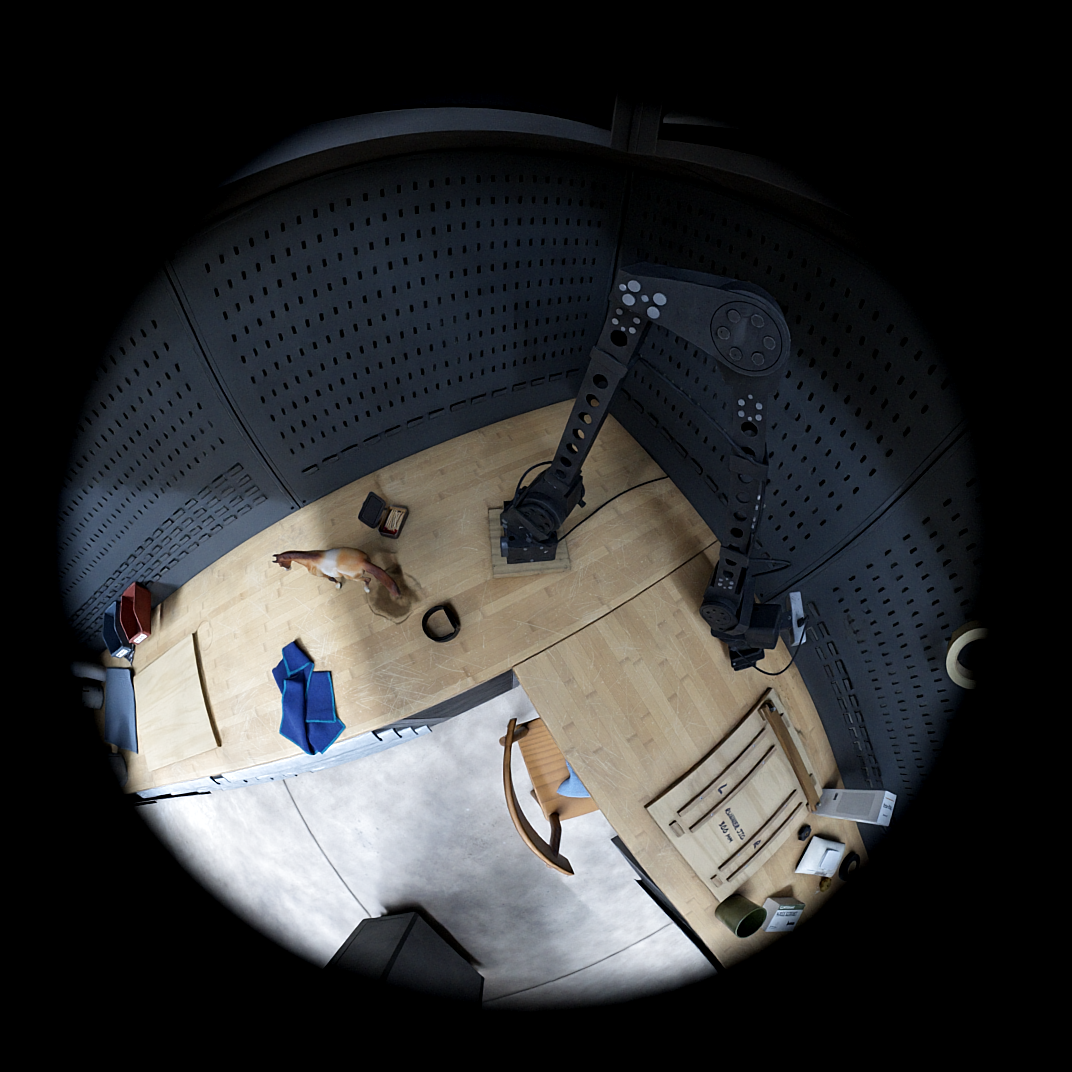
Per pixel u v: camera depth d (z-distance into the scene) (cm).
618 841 96.5
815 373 32.3
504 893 89.3
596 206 40.5
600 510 73.4
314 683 52.5
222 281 21.5
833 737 44.2
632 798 45.7
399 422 68.7
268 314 32.4
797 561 50.8
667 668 57.7
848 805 27.6
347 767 116.8
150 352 19.4
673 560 68.4
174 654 47.0
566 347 73.4
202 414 36.2
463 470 77.0
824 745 45.5
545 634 60.5
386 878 86.9
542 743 92.5
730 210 25.2
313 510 70.7
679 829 39.6
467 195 31.8
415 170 23.7
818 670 49.5
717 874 32.5
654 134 14.0
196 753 36.4
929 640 20.8
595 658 58.6
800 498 45.8
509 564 64.7
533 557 63.1
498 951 65.3
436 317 52.1
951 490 15.1
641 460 81.1
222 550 61.8
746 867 31.3
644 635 60.7
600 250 51.3
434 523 70.2
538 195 35.6
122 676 38.1
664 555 68.9
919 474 20.2
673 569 67.4
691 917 27.7
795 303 28.2
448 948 57.4
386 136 10.8
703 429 61.8
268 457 54.3
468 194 31.7
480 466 77.7
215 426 40.2
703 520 73.6
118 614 37.2
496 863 99.1
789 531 50.7
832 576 42.9
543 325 64.9
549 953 64.9
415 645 58.2
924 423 16.8
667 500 75.7
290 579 62.3
